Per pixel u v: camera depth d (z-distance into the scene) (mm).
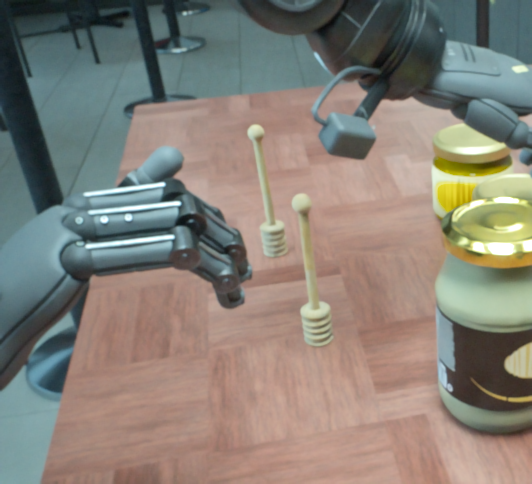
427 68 457
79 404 493
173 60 4251
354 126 411
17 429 1687
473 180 647
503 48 2739
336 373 510
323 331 530
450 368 437
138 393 500
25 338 301
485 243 388
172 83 3878
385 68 451
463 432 457
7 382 309
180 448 454
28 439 1659
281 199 745
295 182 778
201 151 861
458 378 435
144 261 303
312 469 436
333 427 465
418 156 825
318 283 609
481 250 387
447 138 660
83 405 492
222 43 4534
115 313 583
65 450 457
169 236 305
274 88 3742
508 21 2640
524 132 489
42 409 1743
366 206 725
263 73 3970
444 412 473
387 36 439
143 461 446
